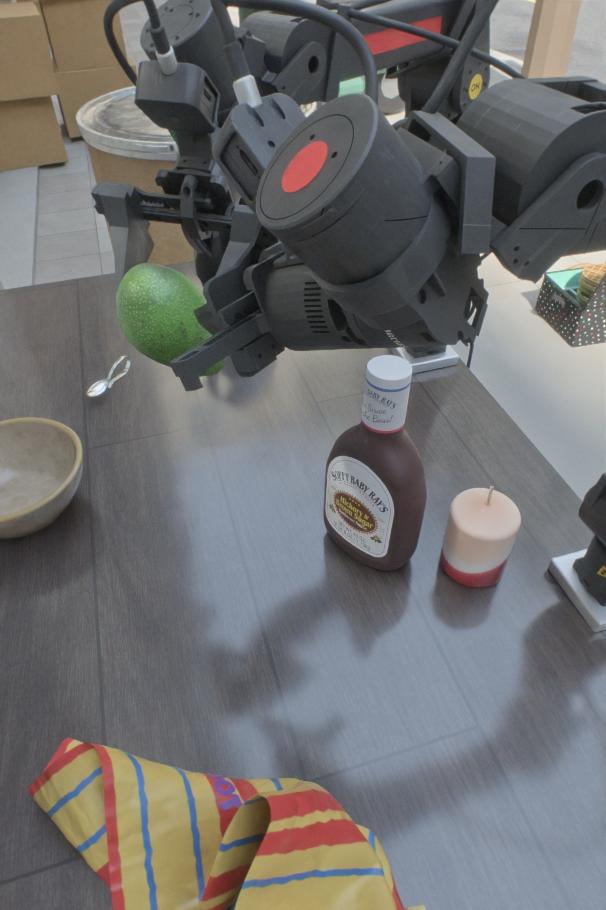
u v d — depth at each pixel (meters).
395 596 0.644
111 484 0.773
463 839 0.481
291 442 0.823
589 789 0.505
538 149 0.242
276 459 0.799
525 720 0.547
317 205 0.225
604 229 0.278
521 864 0.468
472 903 0.451
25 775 0.523
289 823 0.399
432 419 0.851
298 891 0.414
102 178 1.437
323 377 0.928
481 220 0.247
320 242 0.238
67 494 0.687
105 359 0.975
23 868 0.473
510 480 0.763
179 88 0.396
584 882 0.459
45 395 0.910
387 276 0.247
